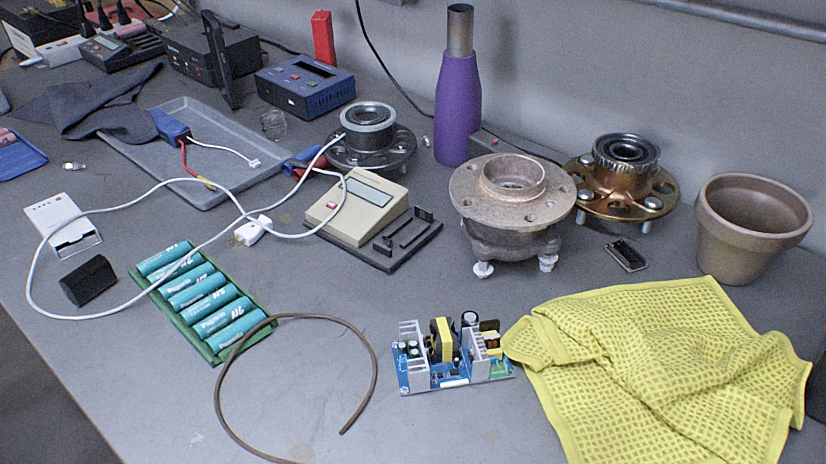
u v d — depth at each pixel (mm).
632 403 557
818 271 699
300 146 943
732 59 697
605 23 782
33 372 1729
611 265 715
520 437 543
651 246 740
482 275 693
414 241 737
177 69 1161
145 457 537
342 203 760
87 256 752
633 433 537
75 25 1596
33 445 1547
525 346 609
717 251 655
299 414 568
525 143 934
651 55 761
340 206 756
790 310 653
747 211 696
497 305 670
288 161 854
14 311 681
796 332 630
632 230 765
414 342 600
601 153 740
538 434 545
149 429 559
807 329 632
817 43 632
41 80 1155
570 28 820
